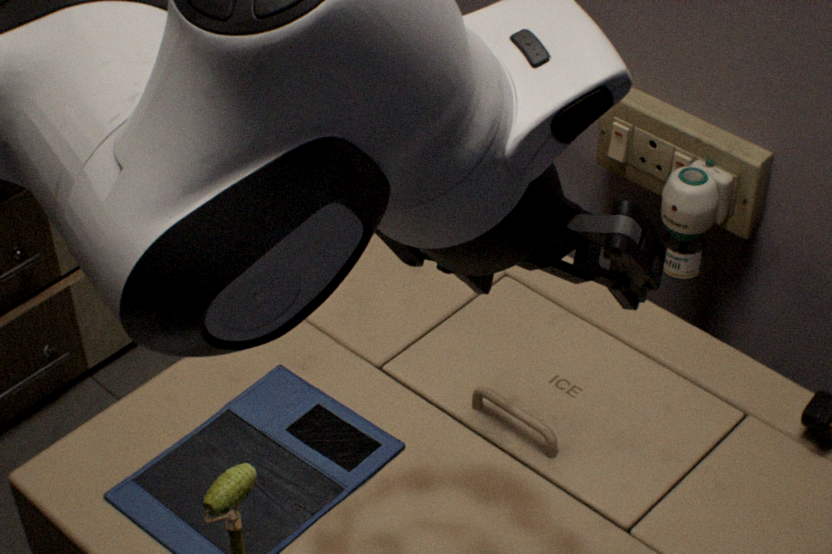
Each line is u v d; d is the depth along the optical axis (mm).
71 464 1106
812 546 1032
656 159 1283
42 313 1846
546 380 1176
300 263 507
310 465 1102
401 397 1162
